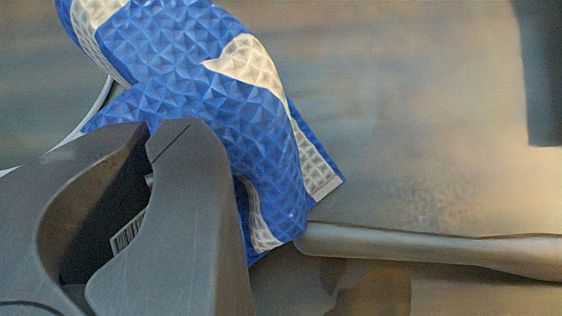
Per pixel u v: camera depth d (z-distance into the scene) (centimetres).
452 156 28.6
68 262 9.0
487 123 28.8
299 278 28.0
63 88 32.1
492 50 29.7
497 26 30.0
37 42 33.1
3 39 33.4
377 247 24.2
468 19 30.3
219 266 7.0
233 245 9.1
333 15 31.2
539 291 26.5
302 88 30.4
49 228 8.4
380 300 27.3
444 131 28.9
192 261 7.0
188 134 11.7
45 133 31.6
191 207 8.2
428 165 28.6
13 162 31.4
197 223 7.8
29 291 6.6
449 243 24.0
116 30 17.4
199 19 17.3
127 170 11.5
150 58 17.3
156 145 11.1
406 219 28.1
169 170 9.5
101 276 6.8
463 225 27.7
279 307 27.8
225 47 17.1
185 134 11.8
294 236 22.4
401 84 29.8
